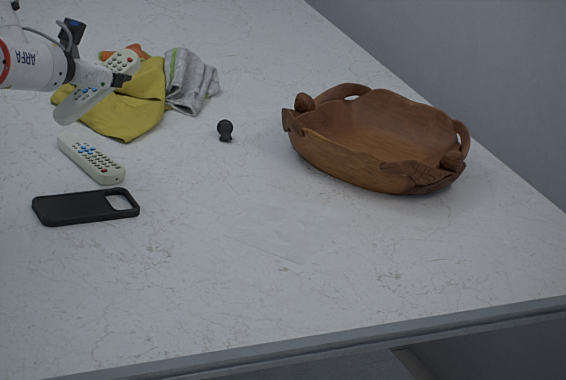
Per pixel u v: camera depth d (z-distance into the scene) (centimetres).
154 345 186.4
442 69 309.6
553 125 274.2
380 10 332.4
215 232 217.1
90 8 301.2
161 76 258.3
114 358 182.4
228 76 276.2
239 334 191.5
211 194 228.7
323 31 307.2
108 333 187.5
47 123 245.3
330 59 292.1
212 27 300.4
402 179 231.8
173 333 189.6
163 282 201.4
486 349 304.5
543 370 285.6
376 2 333.8
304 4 322.2
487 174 250.0
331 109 255.5
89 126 245.5
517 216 236.1
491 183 246.7
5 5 198.7
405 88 282.7
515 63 283.9
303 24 309.7
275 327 194.4
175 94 260.9
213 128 252.6
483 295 210.1
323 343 195.5
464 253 221.5
